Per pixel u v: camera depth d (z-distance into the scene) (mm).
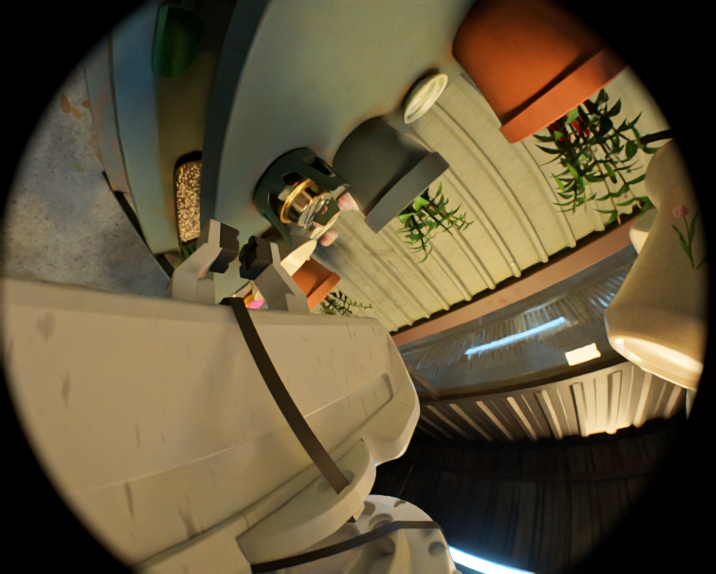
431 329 710
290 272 388
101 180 357
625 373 380
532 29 59
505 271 479
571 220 310
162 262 449
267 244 90
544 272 394
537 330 1026
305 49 70
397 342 847
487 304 538
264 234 272
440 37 109
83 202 335
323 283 490
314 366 65
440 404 1091
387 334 132
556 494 580
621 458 407
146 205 299
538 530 479
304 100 111
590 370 472
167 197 339
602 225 260
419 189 198
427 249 554
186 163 289
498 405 876
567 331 677
